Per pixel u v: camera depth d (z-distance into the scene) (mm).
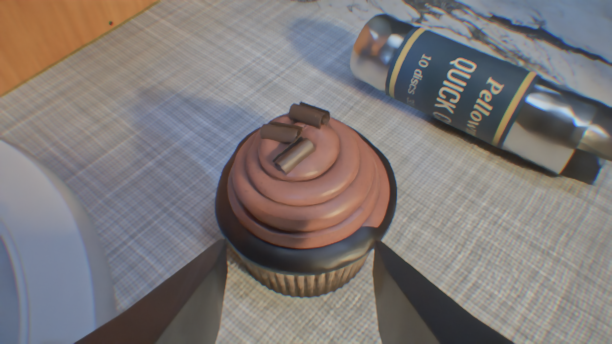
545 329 177
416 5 303
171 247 195
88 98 247
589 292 186
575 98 200
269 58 268
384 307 110
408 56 221
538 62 271
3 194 145
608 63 272
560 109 198
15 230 138
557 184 218
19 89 250
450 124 227
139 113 241
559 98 200
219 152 226
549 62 271
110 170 219
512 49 278
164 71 260
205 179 217
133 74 259
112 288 132
